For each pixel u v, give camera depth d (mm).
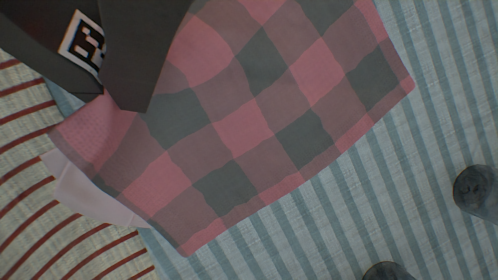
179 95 111
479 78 168
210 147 138
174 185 137
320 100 151
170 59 104
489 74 168
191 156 135
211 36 113
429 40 158
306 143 154
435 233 180
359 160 162
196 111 121
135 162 113
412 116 164
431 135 168
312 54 147
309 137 153
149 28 53
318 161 157
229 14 124
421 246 180
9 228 134
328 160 158
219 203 150
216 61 112
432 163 171
